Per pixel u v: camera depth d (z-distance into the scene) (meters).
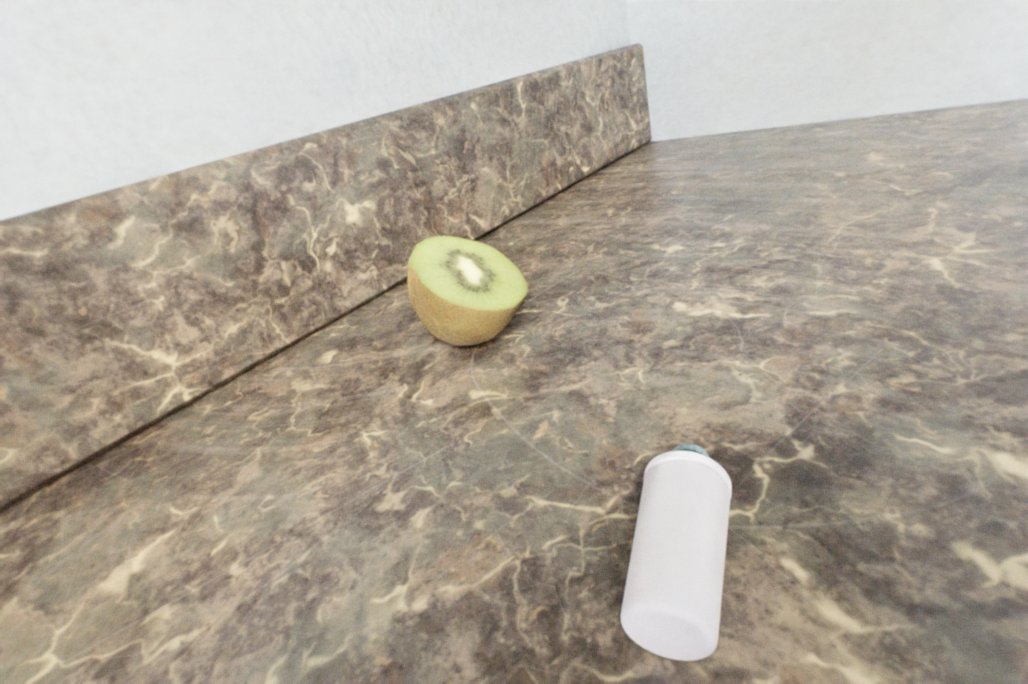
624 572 0.121
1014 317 0.171
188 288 0.243
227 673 0.121
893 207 0.272
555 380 0.200
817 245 0.252
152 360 0.236
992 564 0.104
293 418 0.219
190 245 0.241
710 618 0.094
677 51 0.530
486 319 0.214
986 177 0.279
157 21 0.235
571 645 0.109
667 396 0.175
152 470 0.208
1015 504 0.114
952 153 0.325
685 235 0.304
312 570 0.143
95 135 0.224
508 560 0.132
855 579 0.108
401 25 0.333
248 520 0.168
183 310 0.243
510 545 0.136
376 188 0.315
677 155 0.495
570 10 0.466
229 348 0.261
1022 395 0.141
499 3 0.397
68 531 0.185
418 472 0.170
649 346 0.206
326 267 0.296
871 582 0.107
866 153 0.366
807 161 0.381
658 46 0.538
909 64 0.431
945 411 0.142
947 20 0.405
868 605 0.103
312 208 0.285
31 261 0.200
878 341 0.176
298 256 0.283
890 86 0.445
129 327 0.227
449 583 0.129
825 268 0.230
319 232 0.290
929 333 0.174
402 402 0.211
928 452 0.132
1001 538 0.109
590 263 0.299
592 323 0.234
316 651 0.121
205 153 0.257
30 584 0.164
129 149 0.233
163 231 0.232
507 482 0.156
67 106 0.215
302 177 0.278
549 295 0.272
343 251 0.303
